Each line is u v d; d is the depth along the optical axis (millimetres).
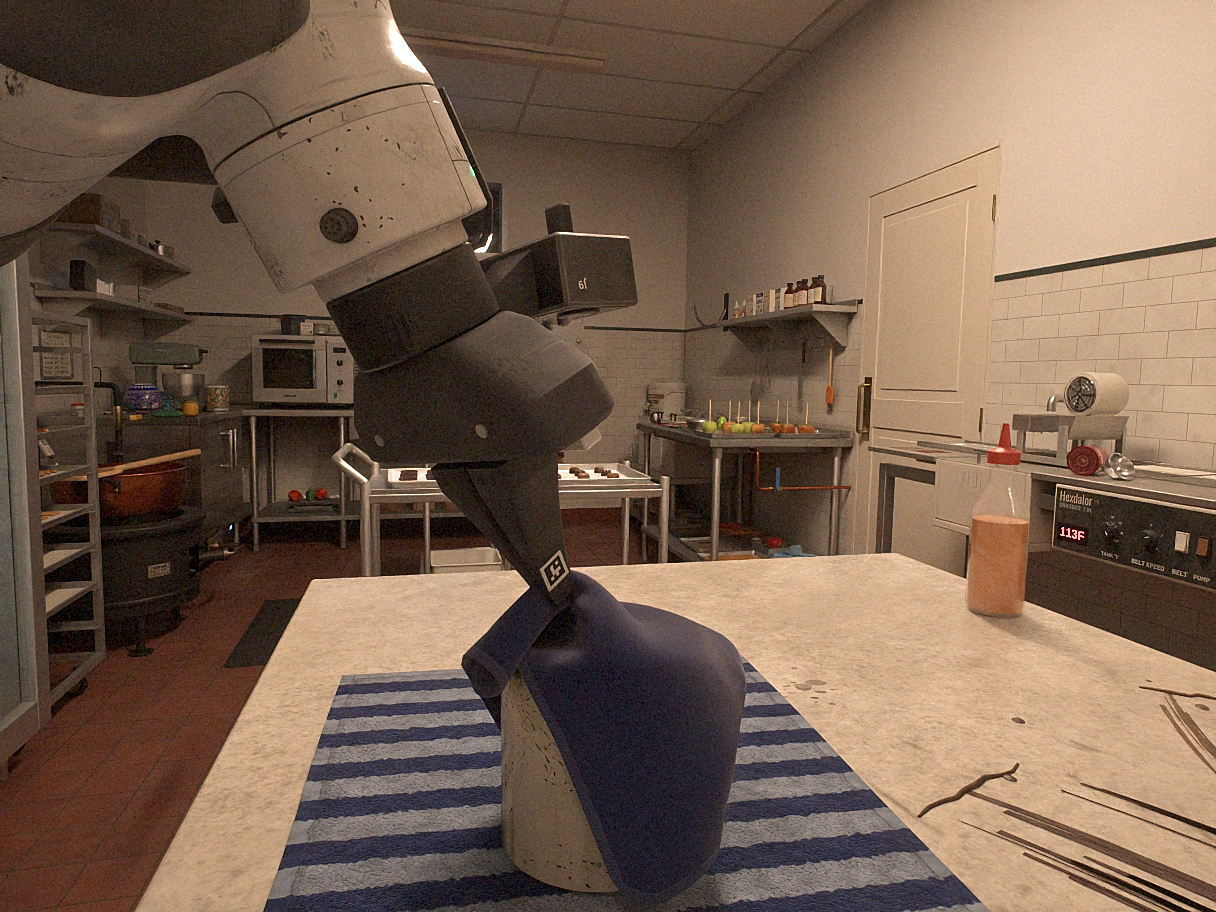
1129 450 2226
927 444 2665
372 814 384
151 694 2619
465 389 272
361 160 249
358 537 5199
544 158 5586
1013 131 2656
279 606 3613
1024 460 2237
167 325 4977
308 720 496
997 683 579
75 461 3604
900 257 3289
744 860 352
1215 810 410
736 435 3514
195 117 239
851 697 548
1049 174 2505
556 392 264
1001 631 702
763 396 4608
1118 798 420
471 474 314
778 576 885
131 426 3650
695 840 318
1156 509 1623
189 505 3746
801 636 678
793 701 540
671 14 3641
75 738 2297
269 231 259
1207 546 1513
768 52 4042
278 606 3613
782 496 4371
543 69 4319
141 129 200
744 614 739
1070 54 2422
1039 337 2549
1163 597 2126
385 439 332
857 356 3613
